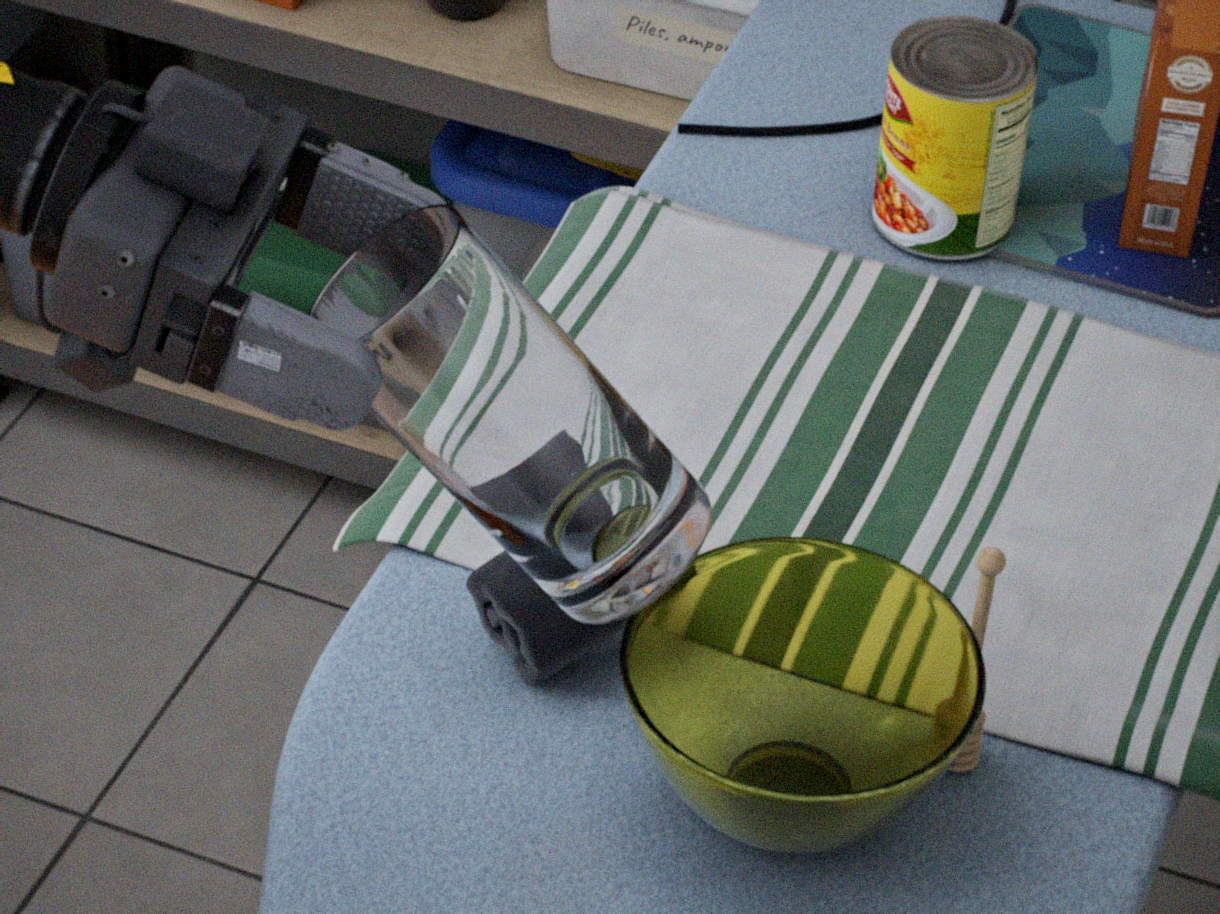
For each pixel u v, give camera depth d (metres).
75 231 0.957
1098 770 1.265
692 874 1.214
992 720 1.282
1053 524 1.377
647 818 1.236
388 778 1.247
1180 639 1.319
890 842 1.230
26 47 2.862
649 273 1.508
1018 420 1.432
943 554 1.359
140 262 0.958
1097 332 1.483
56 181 0.971
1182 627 1.325
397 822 1.229
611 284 1.497
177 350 0.980
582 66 2.257
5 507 2.643
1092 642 1.319
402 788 1.244
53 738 2.435
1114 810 1.248
